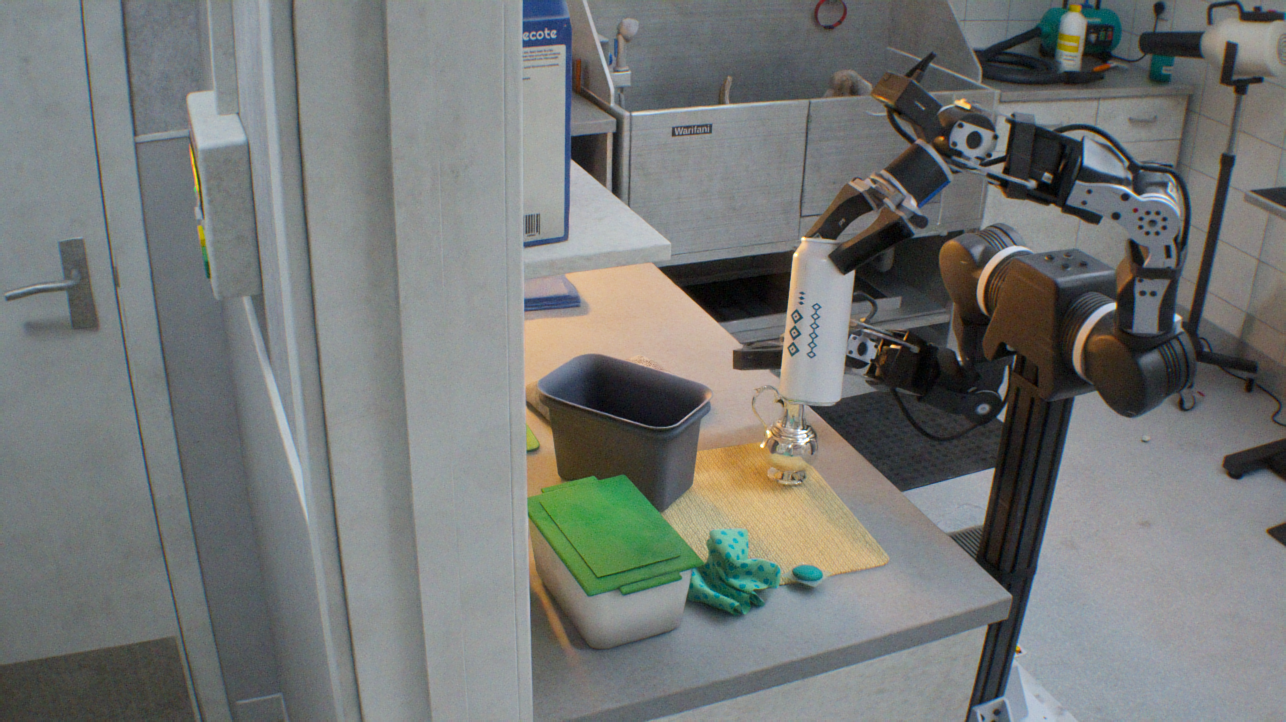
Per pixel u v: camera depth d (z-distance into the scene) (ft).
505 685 2.985
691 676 4.237
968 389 5.712
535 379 6.202
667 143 10.778
